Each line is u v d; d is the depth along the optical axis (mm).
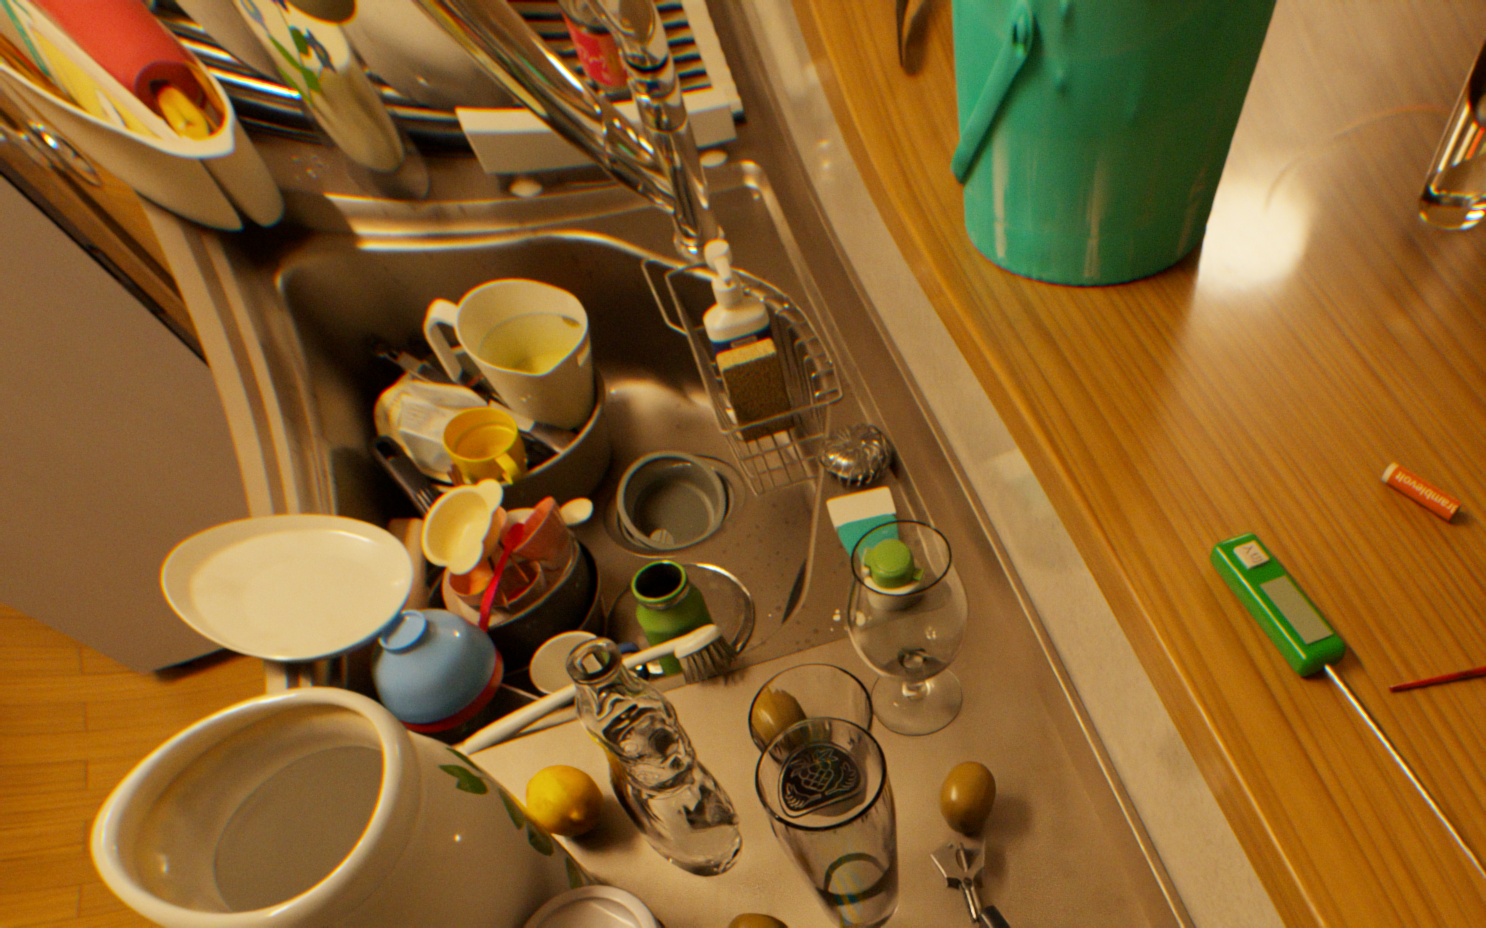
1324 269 515
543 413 983
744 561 1001
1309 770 372
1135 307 509
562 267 1017
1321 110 566
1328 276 513
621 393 1138
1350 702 378
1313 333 493
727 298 857
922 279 562
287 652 713
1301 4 598
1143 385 478
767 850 631
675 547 1036
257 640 716
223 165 909
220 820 427
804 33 678
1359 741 377
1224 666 396
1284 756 376
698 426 1104
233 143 903
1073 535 463
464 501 864
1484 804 362
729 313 871
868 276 798
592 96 879
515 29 848
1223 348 490
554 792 598
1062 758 651
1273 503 437
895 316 753
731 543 1014
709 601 961
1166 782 512
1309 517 432
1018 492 600
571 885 538
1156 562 423
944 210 560
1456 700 384
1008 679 683
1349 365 481
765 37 932
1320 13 593
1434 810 354
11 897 1625
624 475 1024
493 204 984
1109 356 490
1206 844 485
